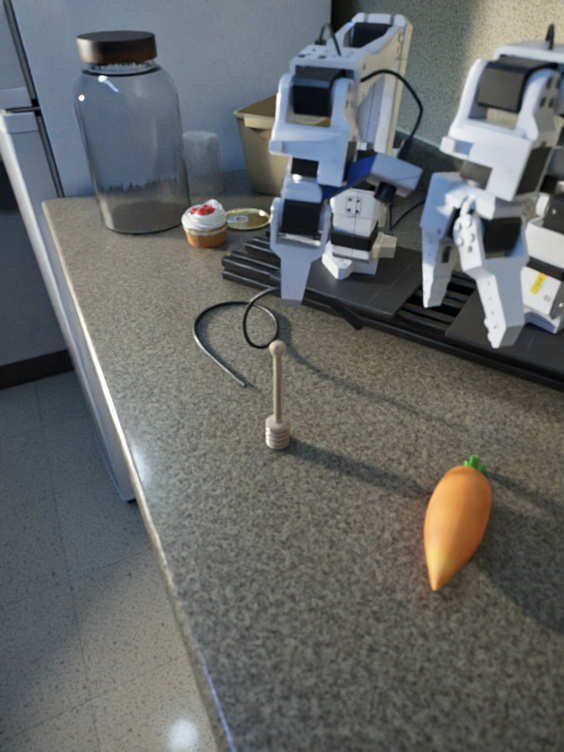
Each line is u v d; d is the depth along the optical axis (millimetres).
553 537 393
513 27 699
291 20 926
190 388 523
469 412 497
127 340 586
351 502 417
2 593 1316
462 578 367
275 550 384
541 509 412
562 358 502
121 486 1432
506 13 703
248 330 601
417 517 406
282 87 377
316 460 451
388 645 333
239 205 884
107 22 812
